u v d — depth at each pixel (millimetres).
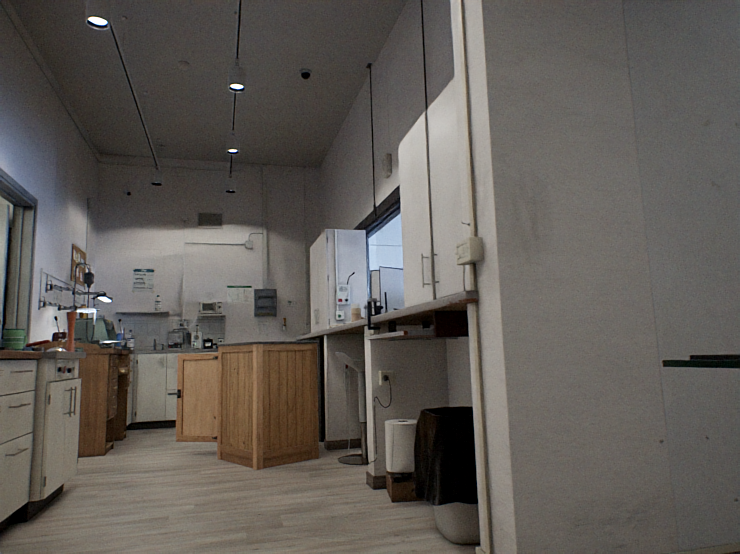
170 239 7047
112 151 6896
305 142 6785
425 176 2605
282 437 3958
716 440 1921
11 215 4600
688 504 1852
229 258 7213
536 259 1831
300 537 2356
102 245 6819
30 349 3191
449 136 2363
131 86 4521
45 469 2769
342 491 3122
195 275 7066
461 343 3185
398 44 4312
